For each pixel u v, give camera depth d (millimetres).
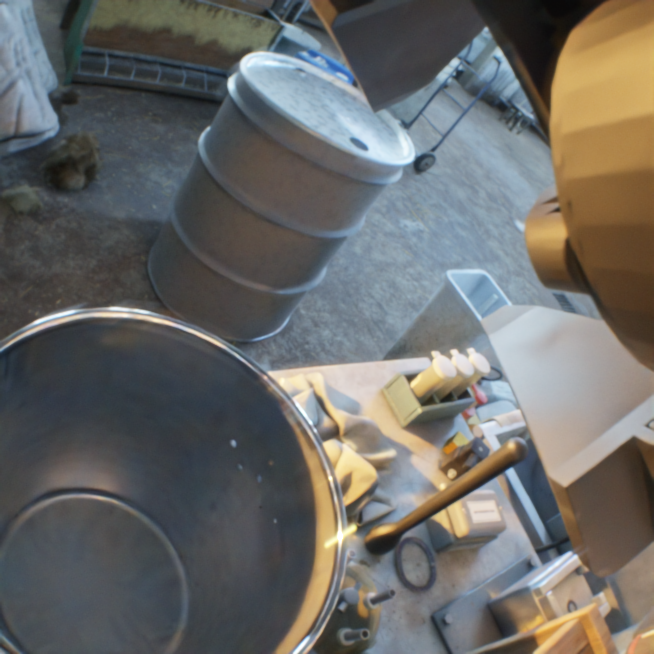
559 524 907
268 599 336
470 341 2023
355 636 395
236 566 391
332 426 632
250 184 1526
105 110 2459
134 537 449
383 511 600
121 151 2322
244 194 1550
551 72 59
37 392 317
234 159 1507
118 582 418
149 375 359
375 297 2657
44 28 2702
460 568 623
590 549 95
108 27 2403
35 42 1978
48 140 2109
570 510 93
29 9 1873
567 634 317
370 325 2502
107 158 2242
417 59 103
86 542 423
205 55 2881
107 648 380
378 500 606
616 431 94
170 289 1890
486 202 4503
